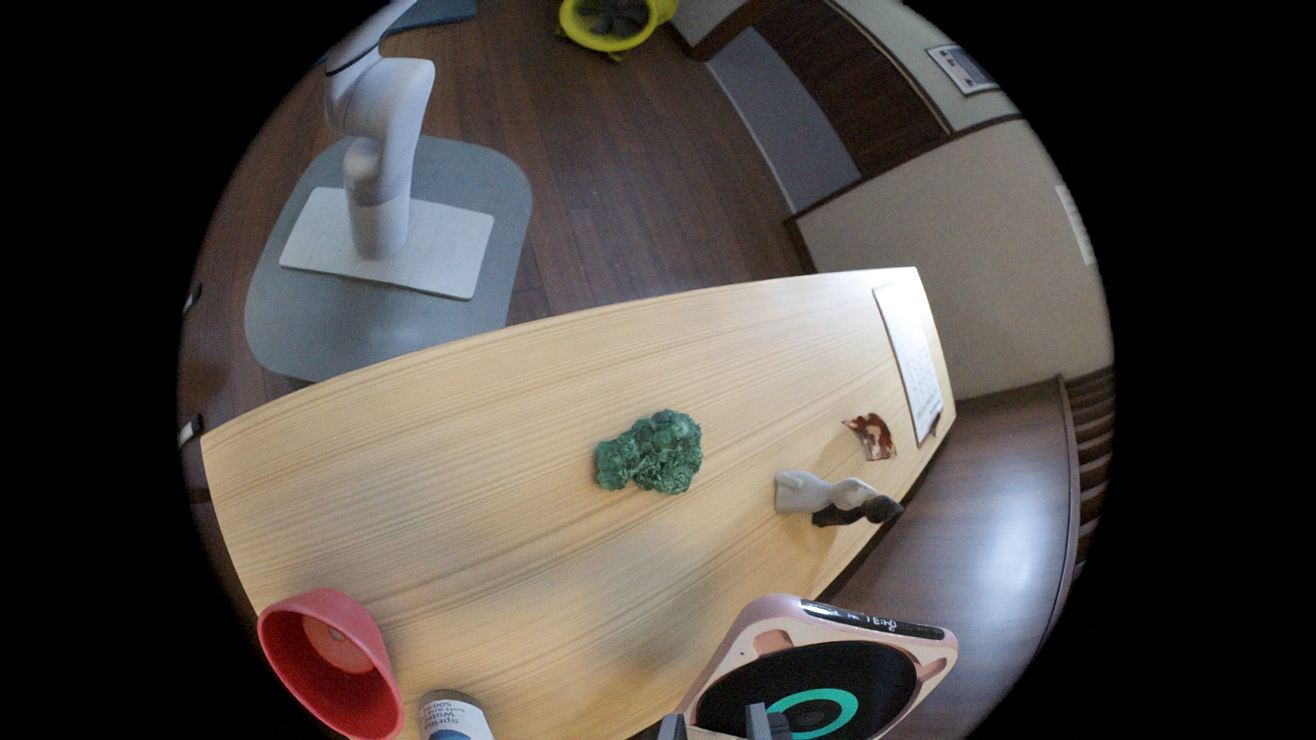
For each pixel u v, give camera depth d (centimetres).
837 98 201.1
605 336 34.9
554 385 31.9
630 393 35.2
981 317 93.0
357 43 10.1
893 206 107.4
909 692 12.5
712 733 15.3
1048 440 48.4
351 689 15.6
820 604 14.9
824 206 130.2
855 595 46.2
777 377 45.1
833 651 13.6
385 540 23.1
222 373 46.5
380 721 13.0
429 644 22.7
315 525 20.2
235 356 49.6
